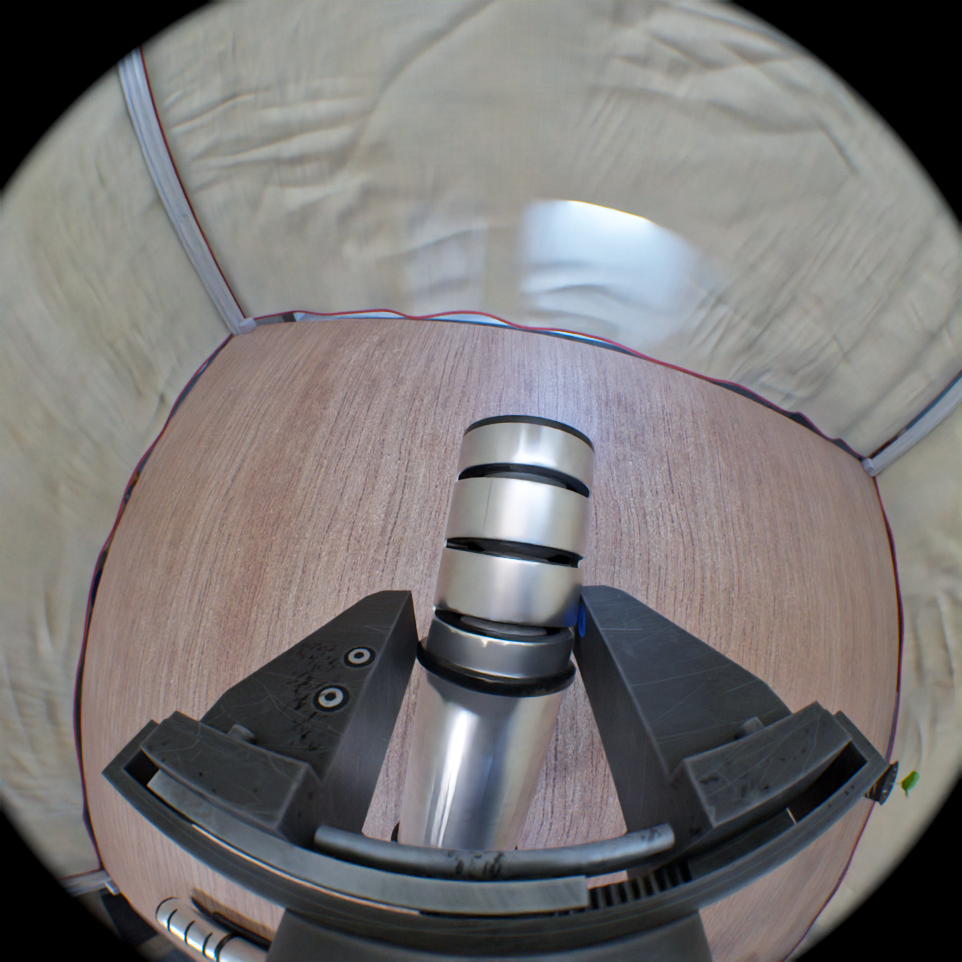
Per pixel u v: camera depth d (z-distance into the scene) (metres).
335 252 0.254
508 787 0.071
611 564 0.203
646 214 0.165
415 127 0.129
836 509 0.213
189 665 0.165
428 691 0.086
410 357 0.291
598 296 0.257
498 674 0.077
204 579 0.197
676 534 0.210
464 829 0.065
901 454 0.163
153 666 0.159
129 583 0.189
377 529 0.216
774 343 0.213
